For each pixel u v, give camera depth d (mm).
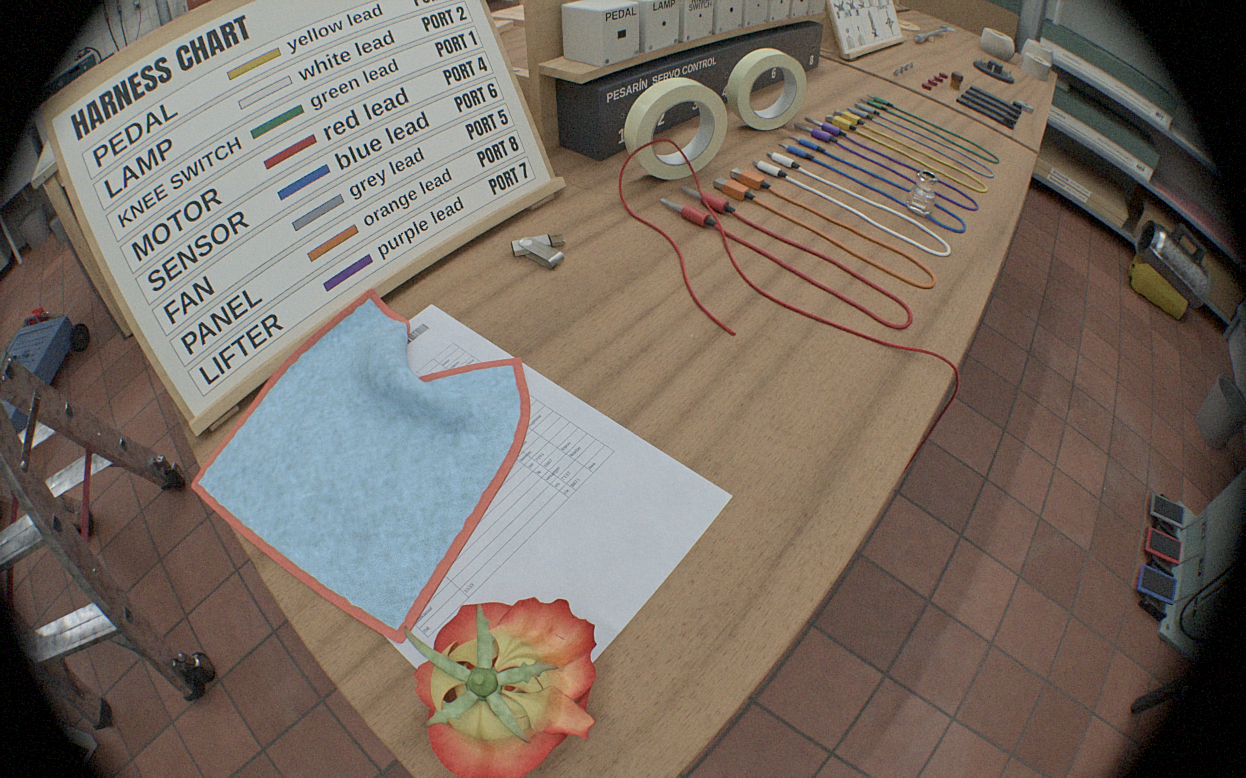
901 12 1499
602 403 420
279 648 1065
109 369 1633
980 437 1407
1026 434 1406
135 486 1313
